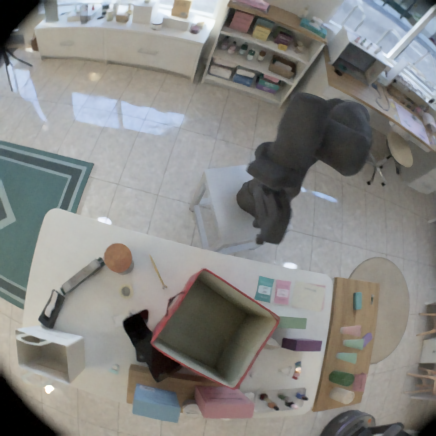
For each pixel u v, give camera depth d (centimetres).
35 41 168.5
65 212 89.0
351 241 218.3
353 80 178.0
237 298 81.7
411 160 208.7
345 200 230.7
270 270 107.5
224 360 83.7
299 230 205.4
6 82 161.8
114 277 88.2
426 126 202.9
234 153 210.1
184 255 99.2
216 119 216.2
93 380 71.3
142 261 93.5
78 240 87.7
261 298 102.0
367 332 112.7
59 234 85.6
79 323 77.8
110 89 195.8
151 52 188.8
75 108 180.3
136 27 165.3
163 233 173.5
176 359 61.9
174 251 98.5
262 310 77.2
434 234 268.2
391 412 172.9
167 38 174.2
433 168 223.7
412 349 204.4
